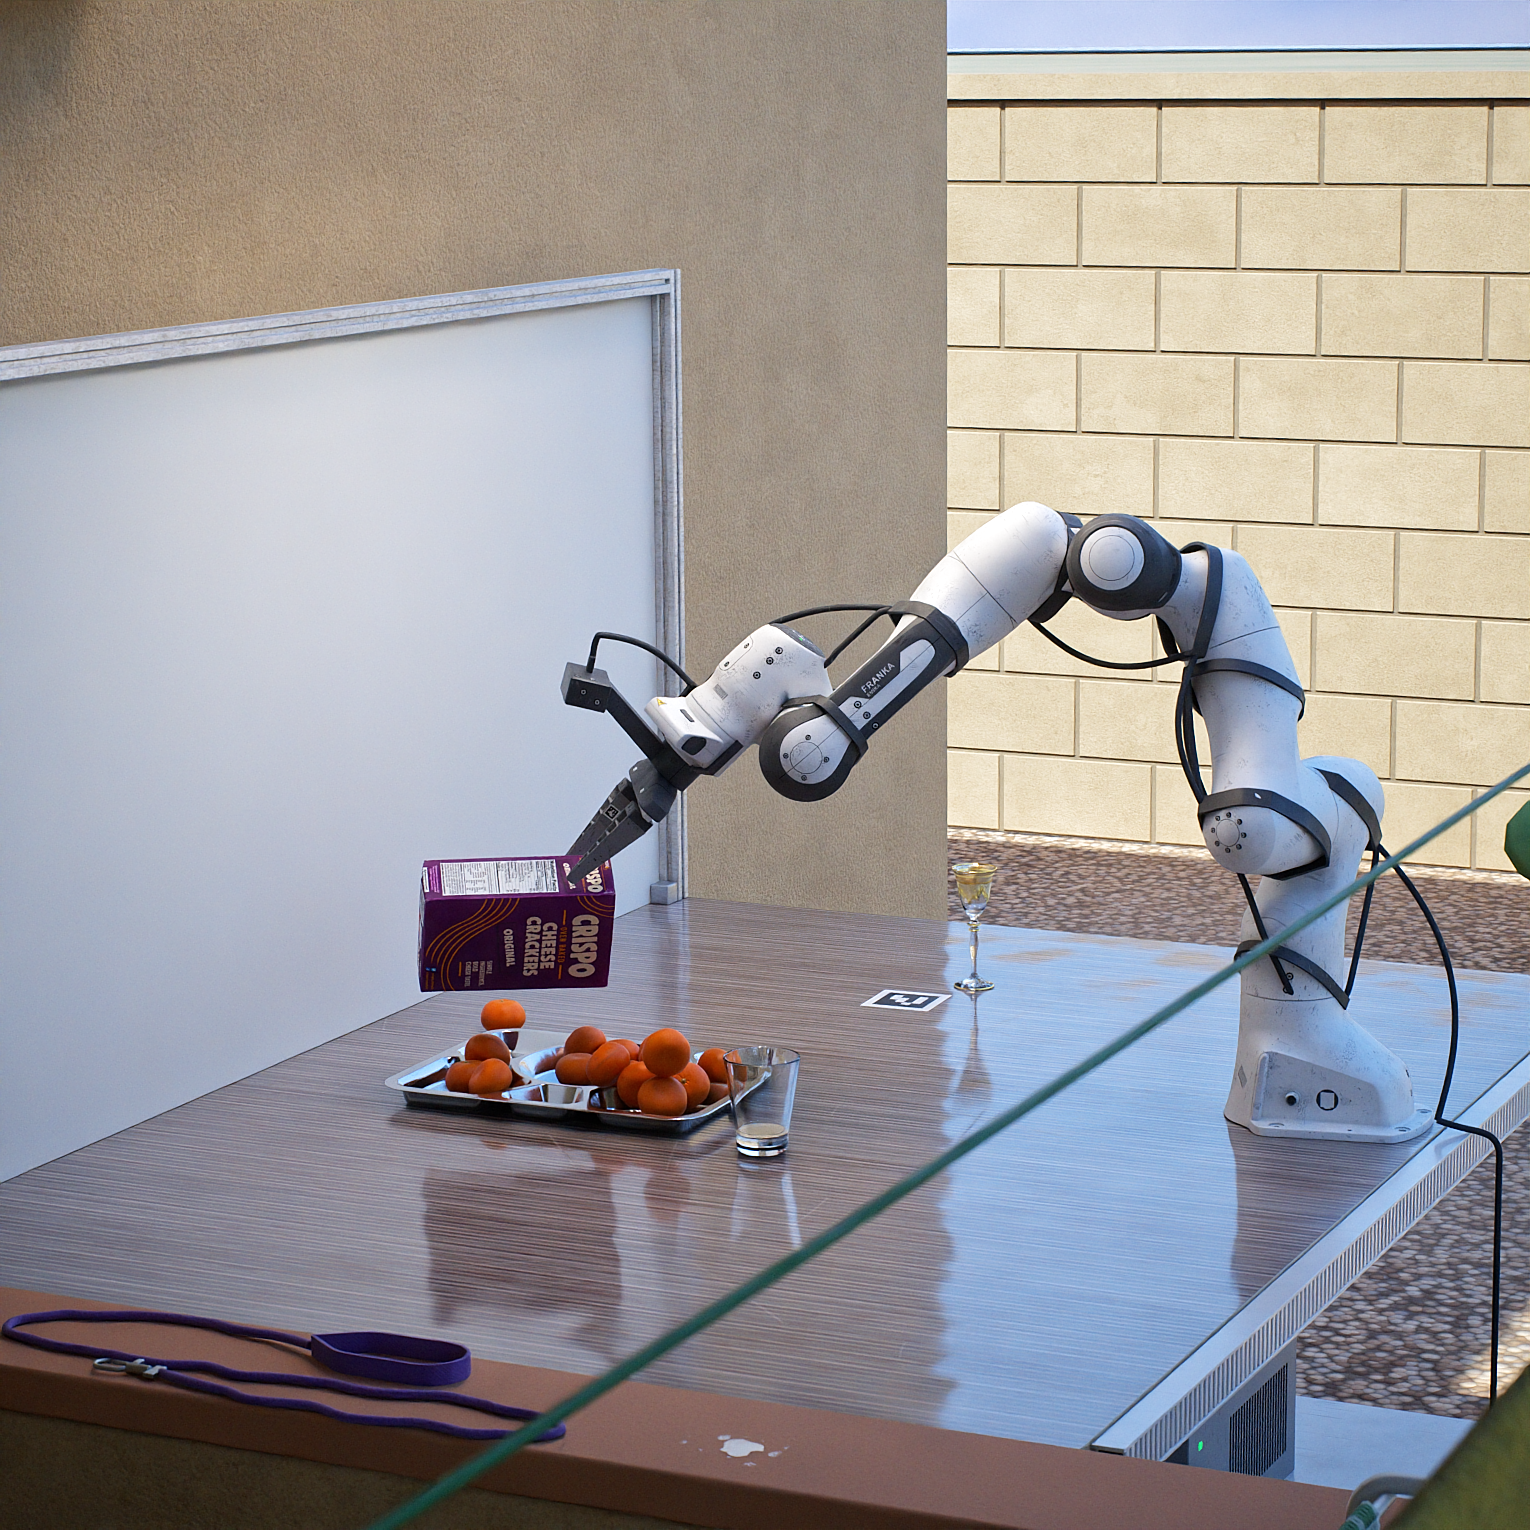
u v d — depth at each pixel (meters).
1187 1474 3.009
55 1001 4.177
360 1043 4.675
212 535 4.385
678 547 5.366
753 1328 3.626
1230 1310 3.665
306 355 4.534
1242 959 1.439
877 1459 3.046
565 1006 4.846
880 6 6.159
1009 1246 3.865
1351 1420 5.088
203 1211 4.006
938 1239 3.890
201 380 4.344
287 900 4.579
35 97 4.200
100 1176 4.134
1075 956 5.086
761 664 4.324
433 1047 4.654
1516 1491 0.917
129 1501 3.253
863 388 6.202
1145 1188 4.056
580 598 5.179
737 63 5.718
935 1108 4.368
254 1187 4.089
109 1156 4.208
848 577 6.200
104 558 4.202
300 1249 3.876
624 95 5.409
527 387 5.010
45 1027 4.164
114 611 4.225
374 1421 3.127
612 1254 3.851
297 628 4.558
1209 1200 4.013
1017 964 5.045
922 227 6.368
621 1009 4.829
